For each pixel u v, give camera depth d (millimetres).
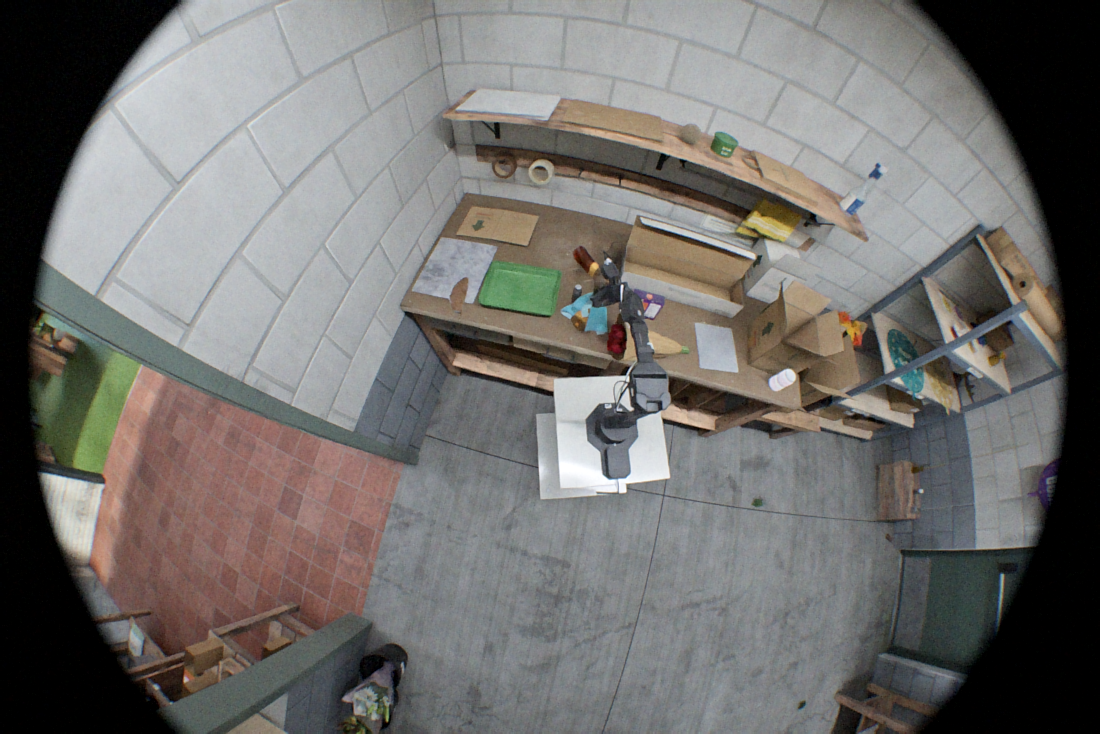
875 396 1590
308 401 842
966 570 956
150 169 233
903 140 591
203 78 241
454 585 1590
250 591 1379
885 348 1244
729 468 1934
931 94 396
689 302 1304
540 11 684
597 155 1198
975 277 798
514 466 1891
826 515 1795
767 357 1127
